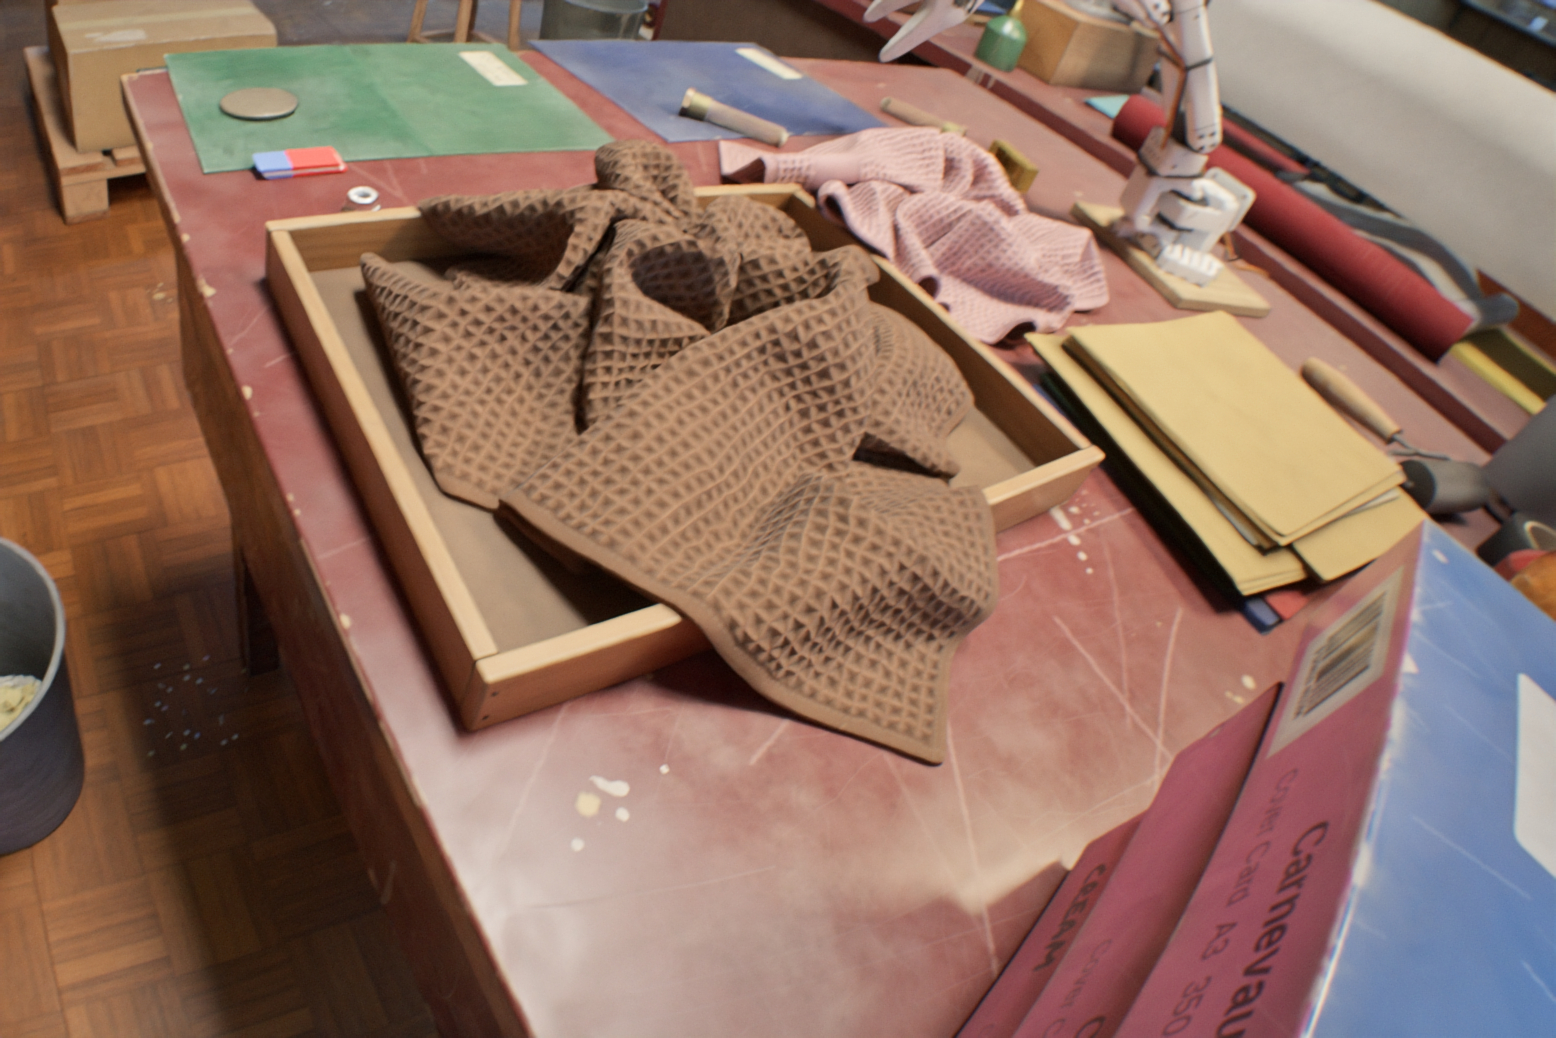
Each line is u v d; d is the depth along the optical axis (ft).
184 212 1.633
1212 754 0.631
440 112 2.096
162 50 5.646
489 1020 1.179
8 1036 2.466
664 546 1.019
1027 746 0.962
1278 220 2.334
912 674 1.015
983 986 0.738
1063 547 1.238
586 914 0.788
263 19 6.097
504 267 1.513
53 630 2.872
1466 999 0.242
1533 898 0.276
